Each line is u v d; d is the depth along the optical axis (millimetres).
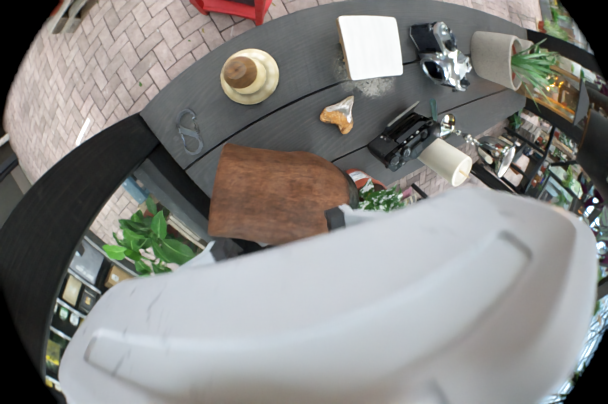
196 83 181
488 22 134
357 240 54
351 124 274
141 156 169
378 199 265
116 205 1057
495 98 298
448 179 285
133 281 53
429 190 2094
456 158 259
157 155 214
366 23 136
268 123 252
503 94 290
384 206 245
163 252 866
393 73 185
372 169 361
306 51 194
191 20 525
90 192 83
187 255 929
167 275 56
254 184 159
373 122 292
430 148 311
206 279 50
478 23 146
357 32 144
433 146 306
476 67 222
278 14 664
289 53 192
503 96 295
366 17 130
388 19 132
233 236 174
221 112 220
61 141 436
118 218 1133
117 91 578
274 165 174
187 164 251
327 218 110
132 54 483
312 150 301
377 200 265
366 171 361
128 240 630
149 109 174
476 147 256
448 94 277
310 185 182
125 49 429
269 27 160
